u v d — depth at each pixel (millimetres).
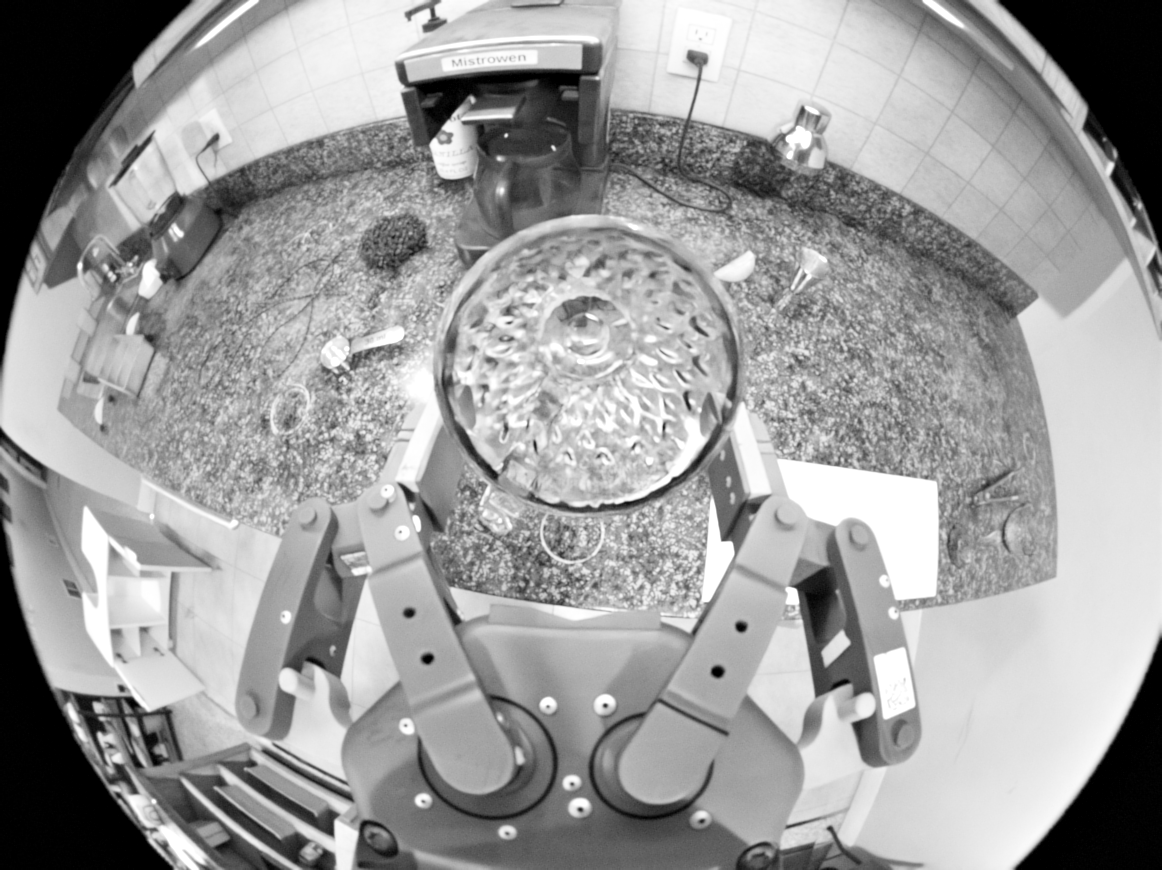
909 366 462
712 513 392
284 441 396
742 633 61
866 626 64
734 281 479
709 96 405
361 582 91
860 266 511
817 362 451
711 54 332
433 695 52
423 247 481
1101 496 348
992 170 290
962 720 655
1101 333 326
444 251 478
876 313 485
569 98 243
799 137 344
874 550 76
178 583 1082
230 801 484
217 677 982
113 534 636
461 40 186
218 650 1027
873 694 54
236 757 723
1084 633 281
